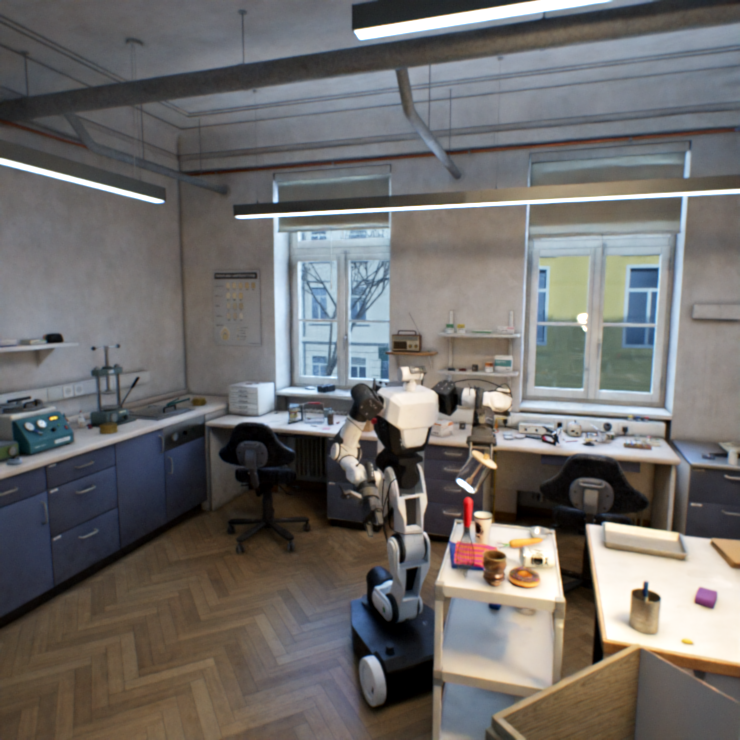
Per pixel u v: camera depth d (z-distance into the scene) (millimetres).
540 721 1332
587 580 3348
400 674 2480
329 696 2553
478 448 3966
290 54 3467
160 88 3108
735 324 3935
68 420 3974
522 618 2219
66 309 4101
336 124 4644
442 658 1968
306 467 5285
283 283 5215
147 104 4355
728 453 3675
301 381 5409
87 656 2835
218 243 5189
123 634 3024
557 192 3455
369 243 5031
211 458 4751
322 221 4875
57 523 3327
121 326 4631
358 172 4694
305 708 2477
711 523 3551
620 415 4232
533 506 4737
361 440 4254
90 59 3548
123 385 4597
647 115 3959
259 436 3833
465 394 2646
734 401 3993
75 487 3443
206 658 2822
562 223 4255
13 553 3057
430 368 4680
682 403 4101
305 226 4933
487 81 3850
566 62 3570
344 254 5105
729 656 1496
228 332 5252
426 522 4157
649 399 4439
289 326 5372
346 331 5199
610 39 2428
